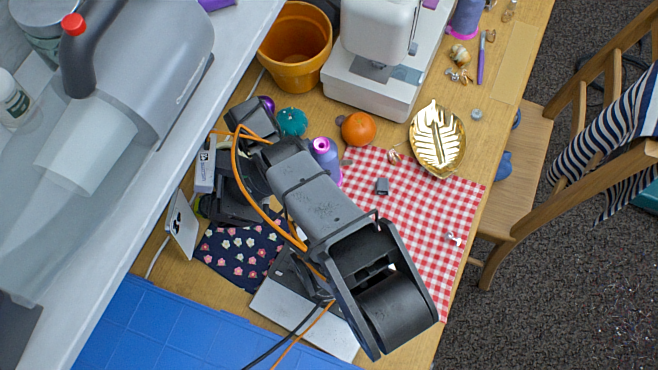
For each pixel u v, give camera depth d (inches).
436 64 44.13
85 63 16.95
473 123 42.04
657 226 70.73
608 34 82.63
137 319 35.00
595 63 47.61
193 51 19.90
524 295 67.11
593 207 71.69
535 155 54.75
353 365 34.21
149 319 35.01
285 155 27.70
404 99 38.77
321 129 41.74
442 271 37.39
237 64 23.14
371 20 33.11
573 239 69.96
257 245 38.06
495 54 44.56
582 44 81.87
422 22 41.43
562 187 45.83
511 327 65.60
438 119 41.82
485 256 69.00
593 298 67.03
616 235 70.21
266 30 24.44
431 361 35.35
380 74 39.58
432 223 38.78
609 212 41.90
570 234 70.22
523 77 43.71
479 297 66.97
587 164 42.96
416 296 21.76
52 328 18.84
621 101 38.99
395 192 39.69
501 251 55.19
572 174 45.52
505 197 53.14
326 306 35.61
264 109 30.53
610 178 37.66
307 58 43.71
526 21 45.89
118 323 34.87
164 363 34.00
